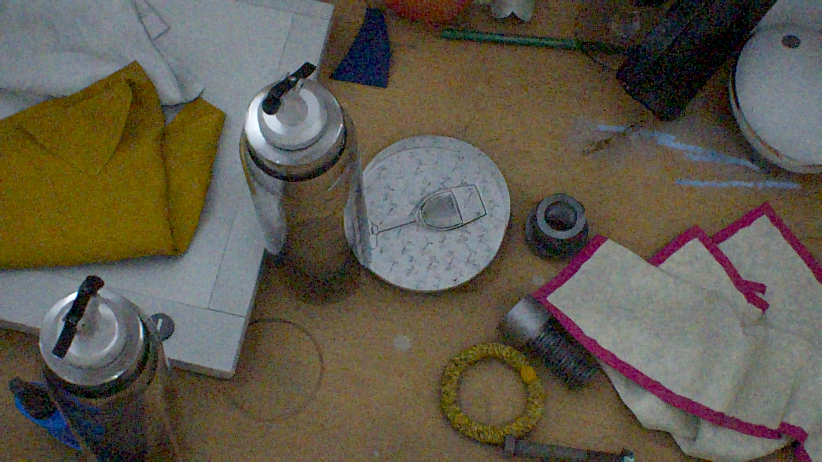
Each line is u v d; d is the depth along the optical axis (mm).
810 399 940
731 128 1047
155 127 992
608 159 1033
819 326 990
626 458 934
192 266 966
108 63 1002
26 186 974
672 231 1014
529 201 1019
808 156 982
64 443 935
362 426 954
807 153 981
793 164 990
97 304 730
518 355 965
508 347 967
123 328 753
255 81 1020
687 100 1037
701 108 1052
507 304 989
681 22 971
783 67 985
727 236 1013
